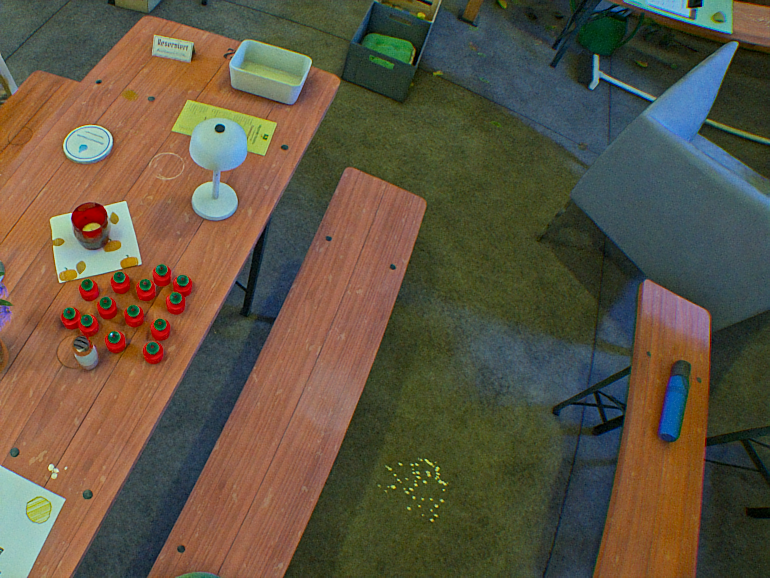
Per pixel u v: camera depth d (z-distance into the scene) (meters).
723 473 1.588
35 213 1.102
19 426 0.925
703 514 1.532
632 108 2.353
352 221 1.437
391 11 2.272
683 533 1.078
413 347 1.808
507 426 1.689
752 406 1.689
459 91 2.330
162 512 1.602
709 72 1.428
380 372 1.773
